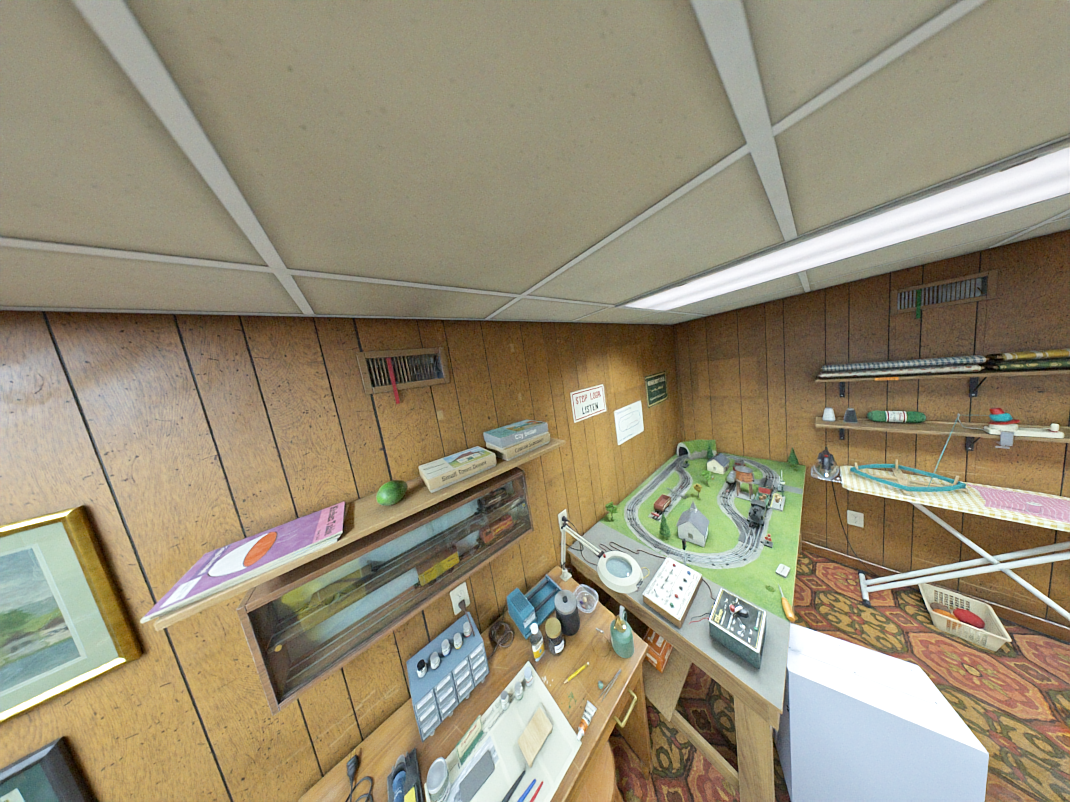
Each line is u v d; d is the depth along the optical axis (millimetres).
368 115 223
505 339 1121
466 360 996
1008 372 1100
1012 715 1018
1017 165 451
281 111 210
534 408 1232
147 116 199
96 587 476
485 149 273
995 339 1210
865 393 1556
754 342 1938
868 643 1315
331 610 642
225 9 153
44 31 151
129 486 509
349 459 748
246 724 610
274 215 319
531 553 1214
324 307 648
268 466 637
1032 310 1133
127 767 506
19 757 438
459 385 976
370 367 856
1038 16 227
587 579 1305
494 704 786
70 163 224
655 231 518
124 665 504
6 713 425
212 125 212
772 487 1540
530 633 970
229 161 244
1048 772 886
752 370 1981
